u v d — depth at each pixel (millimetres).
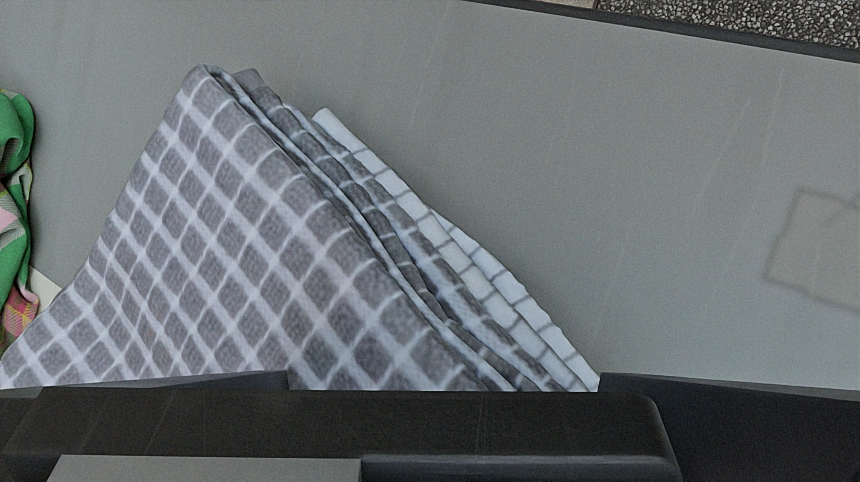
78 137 313
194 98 185
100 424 52
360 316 150
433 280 176
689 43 175
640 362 185
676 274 180
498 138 204
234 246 176
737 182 171
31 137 326
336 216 161
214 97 182
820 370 163
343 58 233
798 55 163
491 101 205
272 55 249
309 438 51
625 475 50
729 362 174
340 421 52
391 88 223
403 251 173
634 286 185
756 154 169
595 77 188
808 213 163
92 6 304
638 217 184
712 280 175
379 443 51
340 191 182
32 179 334
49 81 323
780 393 76
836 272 161
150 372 197
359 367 150
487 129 206
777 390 81
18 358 214
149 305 195
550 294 198
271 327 167
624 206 186
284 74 247
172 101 193
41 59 326
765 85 167
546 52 195
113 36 297
